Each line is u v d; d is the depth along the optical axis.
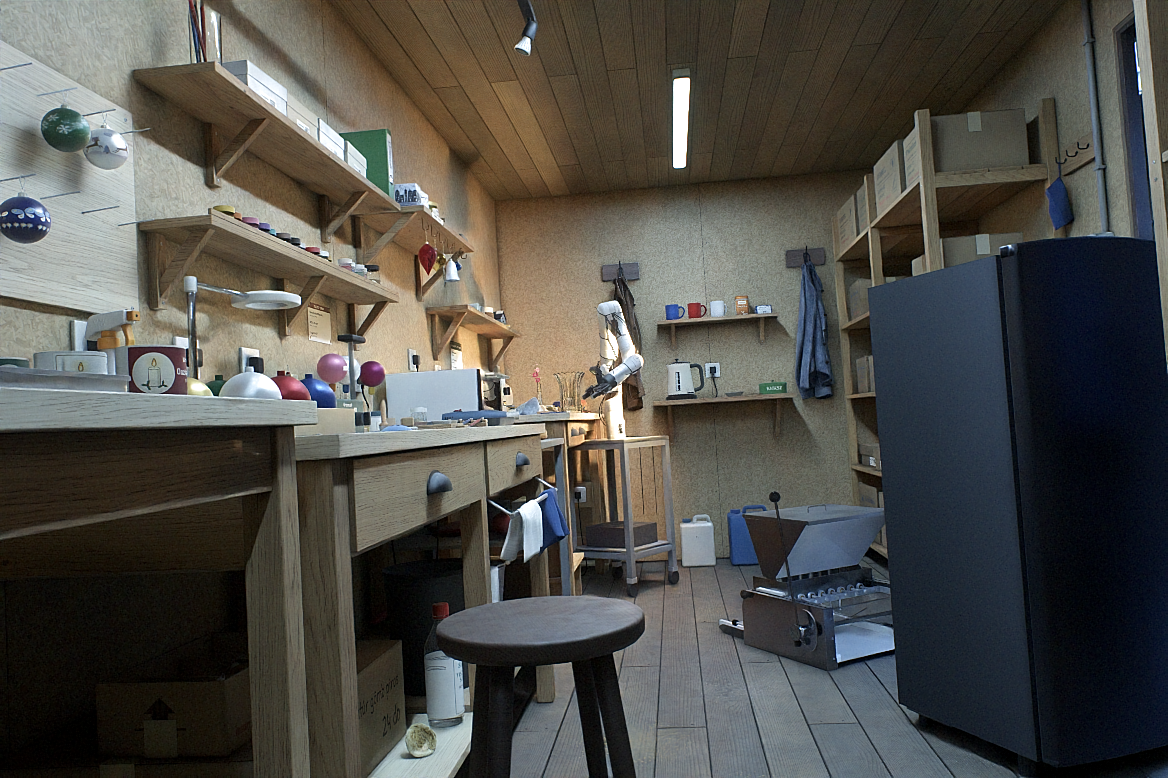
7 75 1.333
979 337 1.981
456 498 1.621
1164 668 1.929
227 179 2.024
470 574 1.853
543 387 5.223
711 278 5.144
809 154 4.718
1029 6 3.081
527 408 4.036
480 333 4.561
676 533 5.107
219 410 0.783
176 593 1.713
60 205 1.433
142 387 0.815
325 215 2.555
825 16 3.064
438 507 1.496
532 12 2.510
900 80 3.715
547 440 3.016
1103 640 1.877
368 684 1.554
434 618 1.777
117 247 1.576
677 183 5.144
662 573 4.725
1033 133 3.399
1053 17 3.167
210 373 1.894
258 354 2.101
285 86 2.378
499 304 5.235
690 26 3.079
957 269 2.036
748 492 5.073
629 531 4.149
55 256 1.414
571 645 1.096
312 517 1.062
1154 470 1.959
